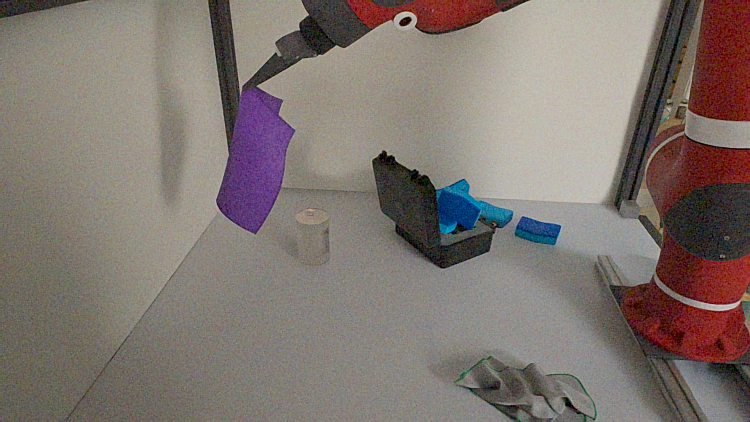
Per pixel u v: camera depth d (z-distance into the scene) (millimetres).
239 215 898
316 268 1145
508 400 798
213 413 800
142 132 961
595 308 1034
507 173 1416
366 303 1040
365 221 1333
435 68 1294
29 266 691
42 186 707
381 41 1274
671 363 863
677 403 796
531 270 1148
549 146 1367
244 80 1355
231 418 792
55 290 745
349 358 905
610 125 1324
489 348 931
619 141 1343
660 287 903
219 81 1321
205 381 856
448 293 1071
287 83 1348
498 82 1297
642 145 1302
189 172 1176
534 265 1165
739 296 846
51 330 741
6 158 642
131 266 948
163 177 1053
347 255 1192
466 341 946
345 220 1336
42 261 715
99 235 844
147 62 966
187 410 804
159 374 868
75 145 772
